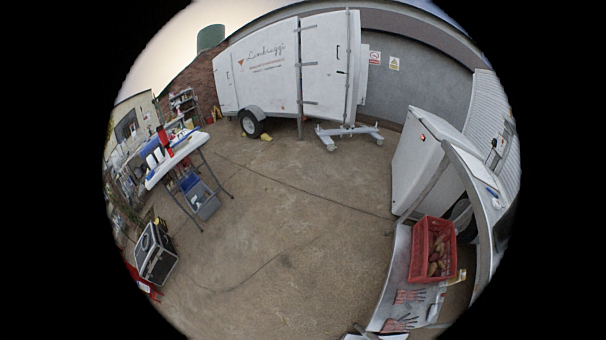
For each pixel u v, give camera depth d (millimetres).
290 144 1979
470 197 153
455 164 256
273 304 494
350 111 1271
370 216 1017
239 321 319
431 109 1746
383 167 1523
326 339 274
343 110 1311
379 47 1494
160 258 327
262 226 965
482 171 175
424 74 1374
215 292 457
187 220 897
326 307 489
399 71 1655
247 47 1186
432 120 604
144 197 944
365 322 351
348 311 448
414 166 753
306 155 1734
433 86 1411
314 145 1938
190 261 581
